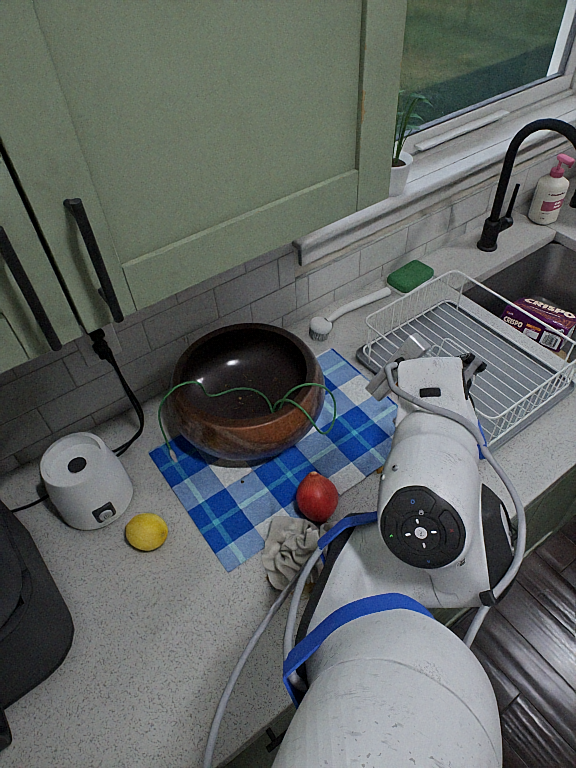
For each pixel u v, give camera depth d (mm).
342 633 334
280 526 888
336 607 391
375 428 1040
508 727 1462
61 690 758
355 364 1162
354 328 1239
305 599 829
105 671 772
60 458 892
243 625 807
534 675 1545
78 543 909
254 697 741
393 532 439
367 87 581
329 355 1179
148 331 1015
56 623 740
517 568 463
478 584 468
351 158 639
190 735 714
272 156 570
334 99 574
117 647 794
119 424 1080
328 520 917
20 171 425
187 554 887
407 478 440
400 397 549
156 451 1027
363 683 266
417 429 512
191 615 820
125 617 823
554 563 1763
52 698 751
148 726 723
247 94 511
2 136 404
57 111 416
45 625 709
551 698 1503
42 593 714
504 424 1033
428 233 1372
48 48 394
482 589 471
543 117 1427
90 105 435
